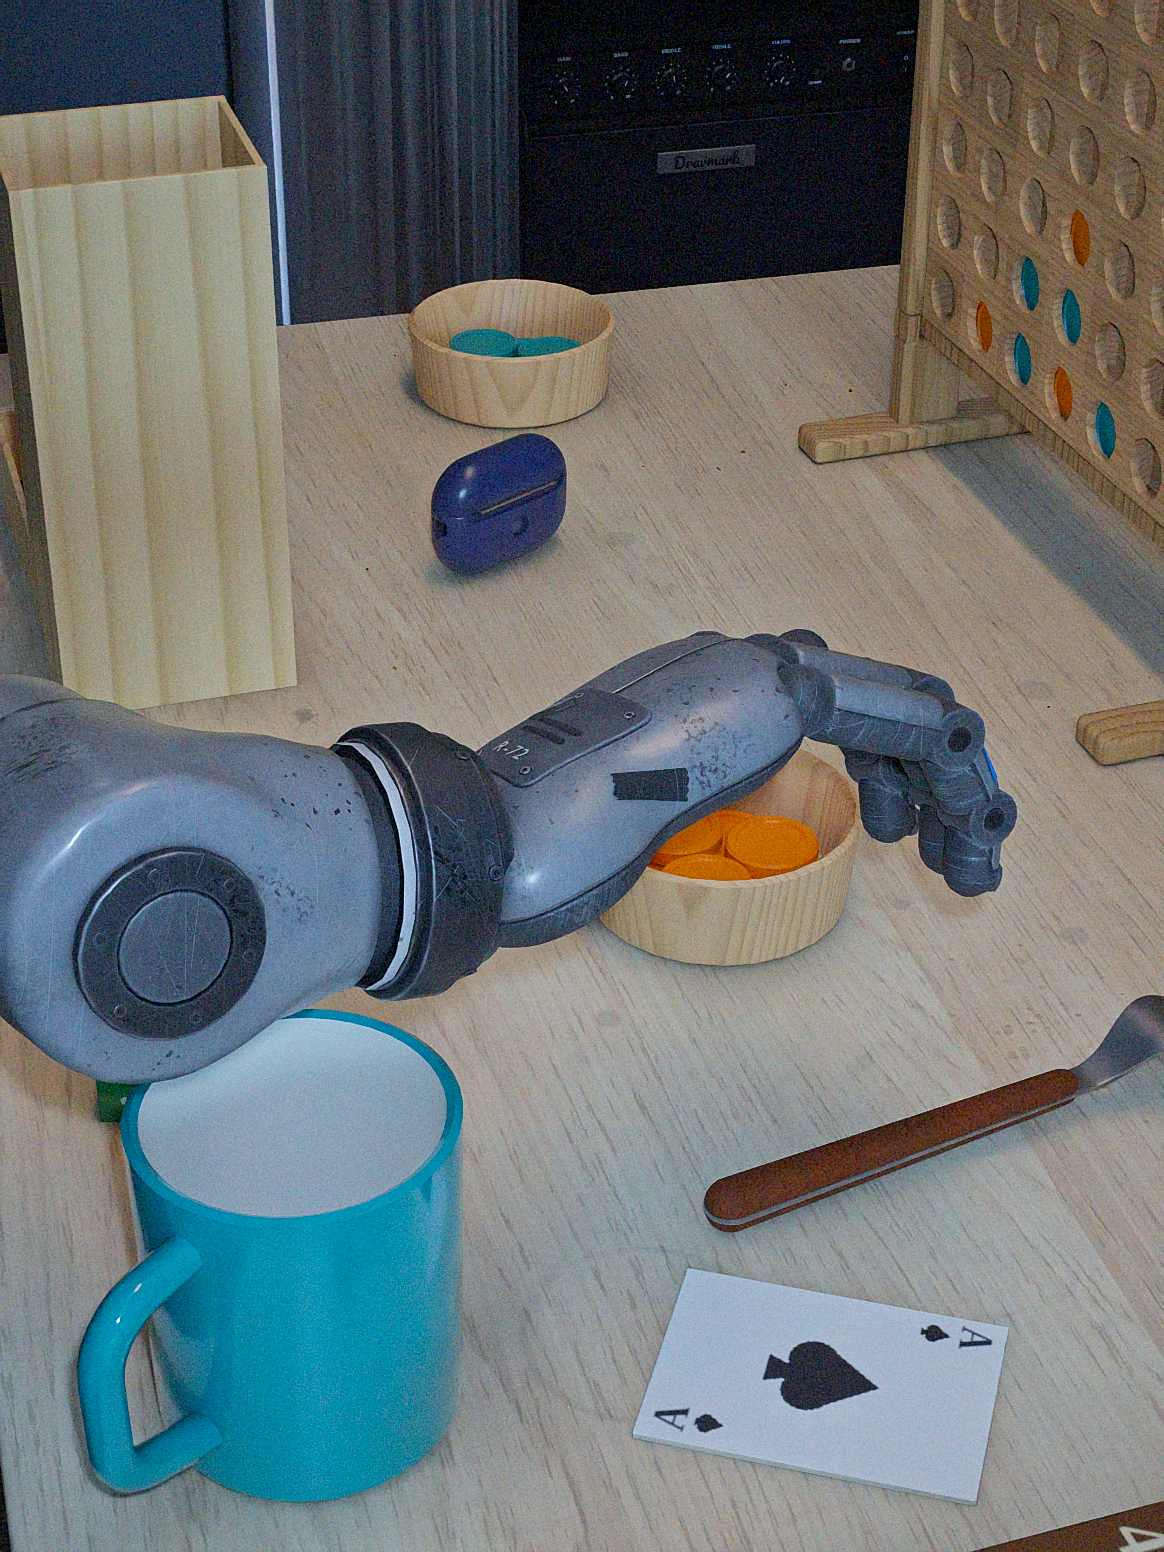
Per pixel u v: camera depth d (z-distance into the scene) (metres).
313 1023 0.685
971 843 0.710
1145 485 1.018
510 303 1.249
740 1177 0.755
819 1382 0.707
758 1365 0.712
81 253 0.896
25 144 0.945
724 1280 0.739
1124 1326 0.729
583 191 2.625
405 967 0.629
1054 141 1.038
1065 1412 0.702
